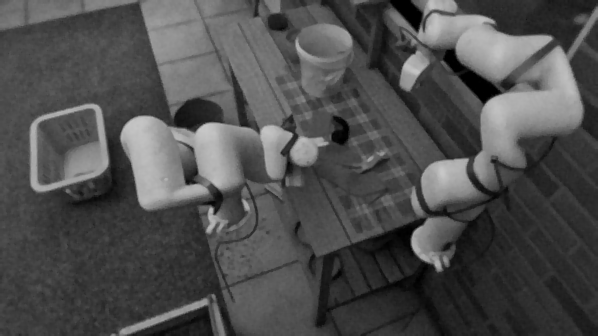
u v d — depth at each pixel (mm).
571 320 1088
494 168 747
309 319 1902
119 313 1914
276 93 1573
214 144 753
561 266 1065
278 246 2121
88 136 2561
